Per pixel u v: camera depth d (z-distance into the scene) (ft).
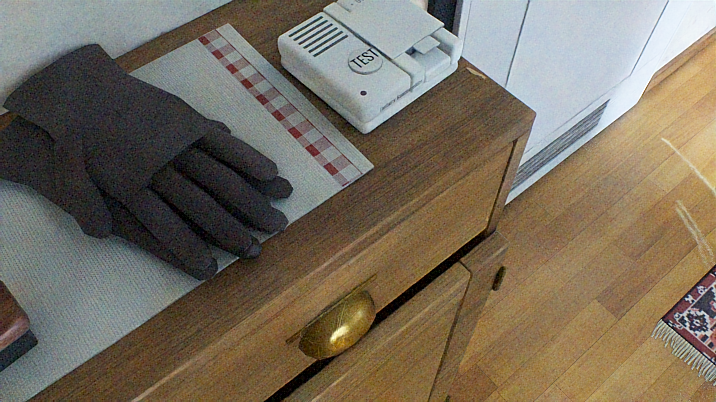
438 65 1.464
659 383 4.002
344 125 1.457
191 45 1.617
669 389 3.979
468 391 3.996
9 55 1.422
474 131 1.439
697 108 5.358
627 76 4.606
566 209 4.786
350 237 1.280
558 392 3.982
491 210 1.770
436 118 1.464
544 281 4.436
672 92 5.472
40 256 1.260
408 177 1.366
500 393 3.985
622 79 4.576
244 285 1.222
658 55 4.785
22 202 1.338
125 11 1.543
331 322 1.422
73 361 1.131
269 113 1.474
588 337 4.190
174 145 1.299
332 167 1.375
